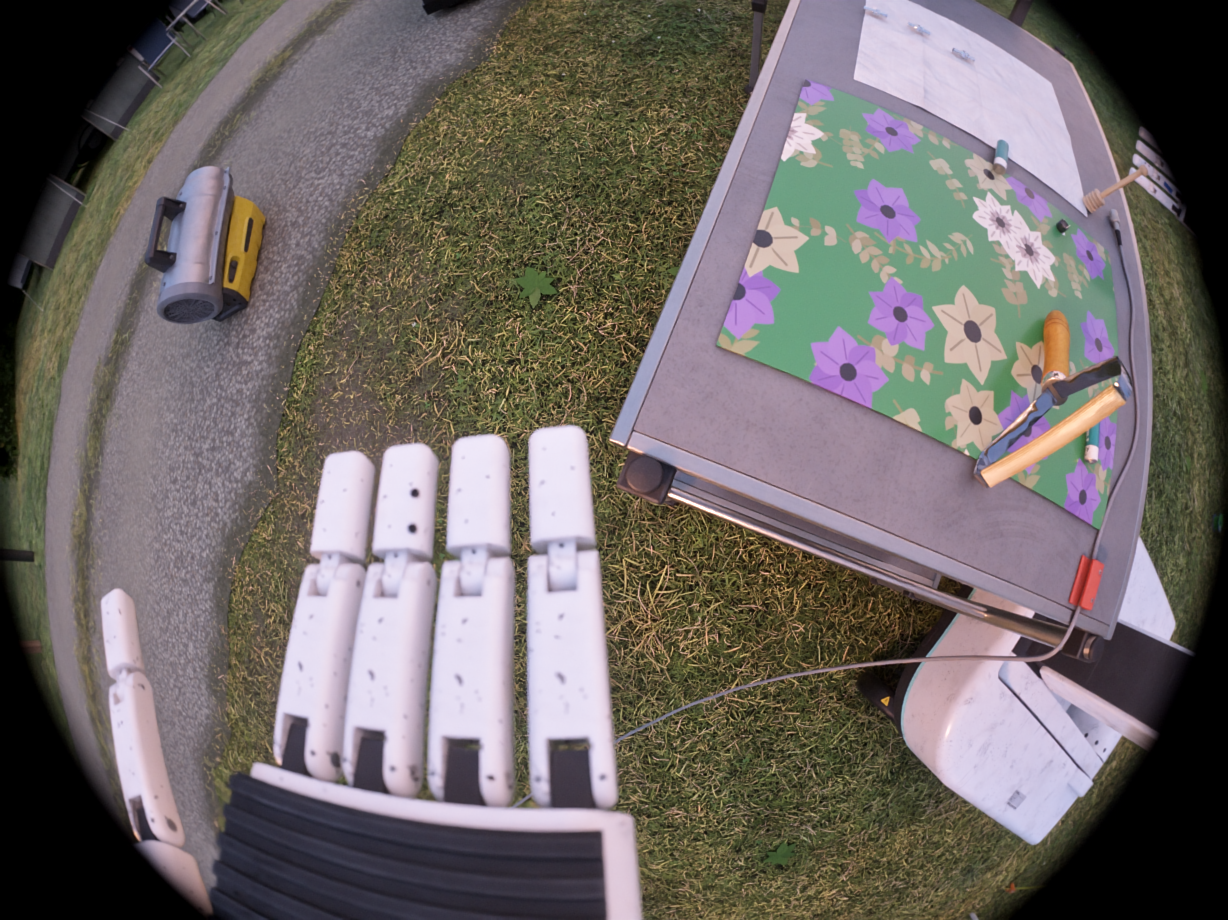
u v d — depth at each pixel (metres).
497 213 1.032
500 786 0.067
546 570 0.098
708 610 0.842
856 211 0.293
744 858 0.736
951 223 0.279
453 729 0.073
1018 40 0.287
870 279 0.285
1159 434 0.652
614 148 1.011
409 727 0.076
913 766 0.695
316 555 0.105
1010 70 0.284
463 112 1.116
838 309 0.286
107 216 1.866
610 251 0.967
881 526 0.267
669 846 0.767
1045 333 0.236
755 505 0.664
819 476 0.278
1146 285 0.681
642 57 1.050
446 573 0.099
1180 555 0.566
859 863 0.674
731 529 0.857
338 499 0.108
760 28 0.746
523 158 1.048
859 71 0.312
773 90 0.321
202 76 1.917
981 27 0.298
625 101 1.031
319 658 0.083
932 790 0.683
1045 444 0.185
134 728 0.055
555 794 0.065
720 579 0.847
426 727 0.888
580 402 0.934
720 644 0.829
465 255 1.028
